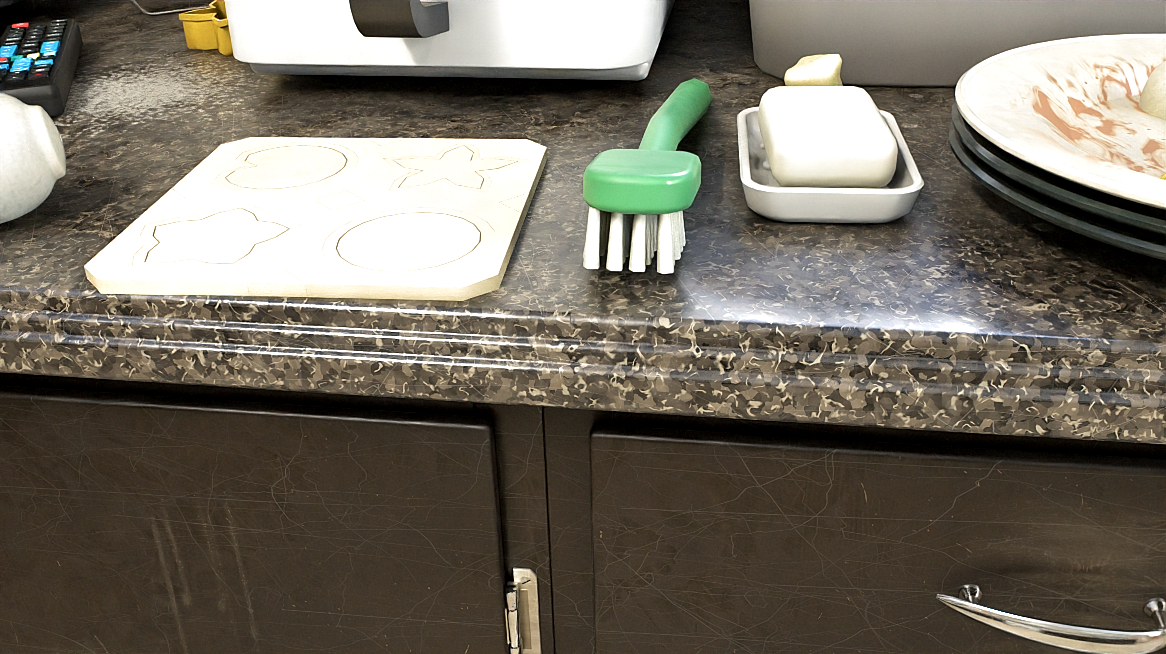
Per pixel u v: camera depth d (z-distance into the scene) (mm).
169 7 928
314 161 570
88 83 733
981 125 477
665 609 511
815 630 504
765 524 480
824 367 417
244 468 510
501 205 512
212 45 796
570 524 509
